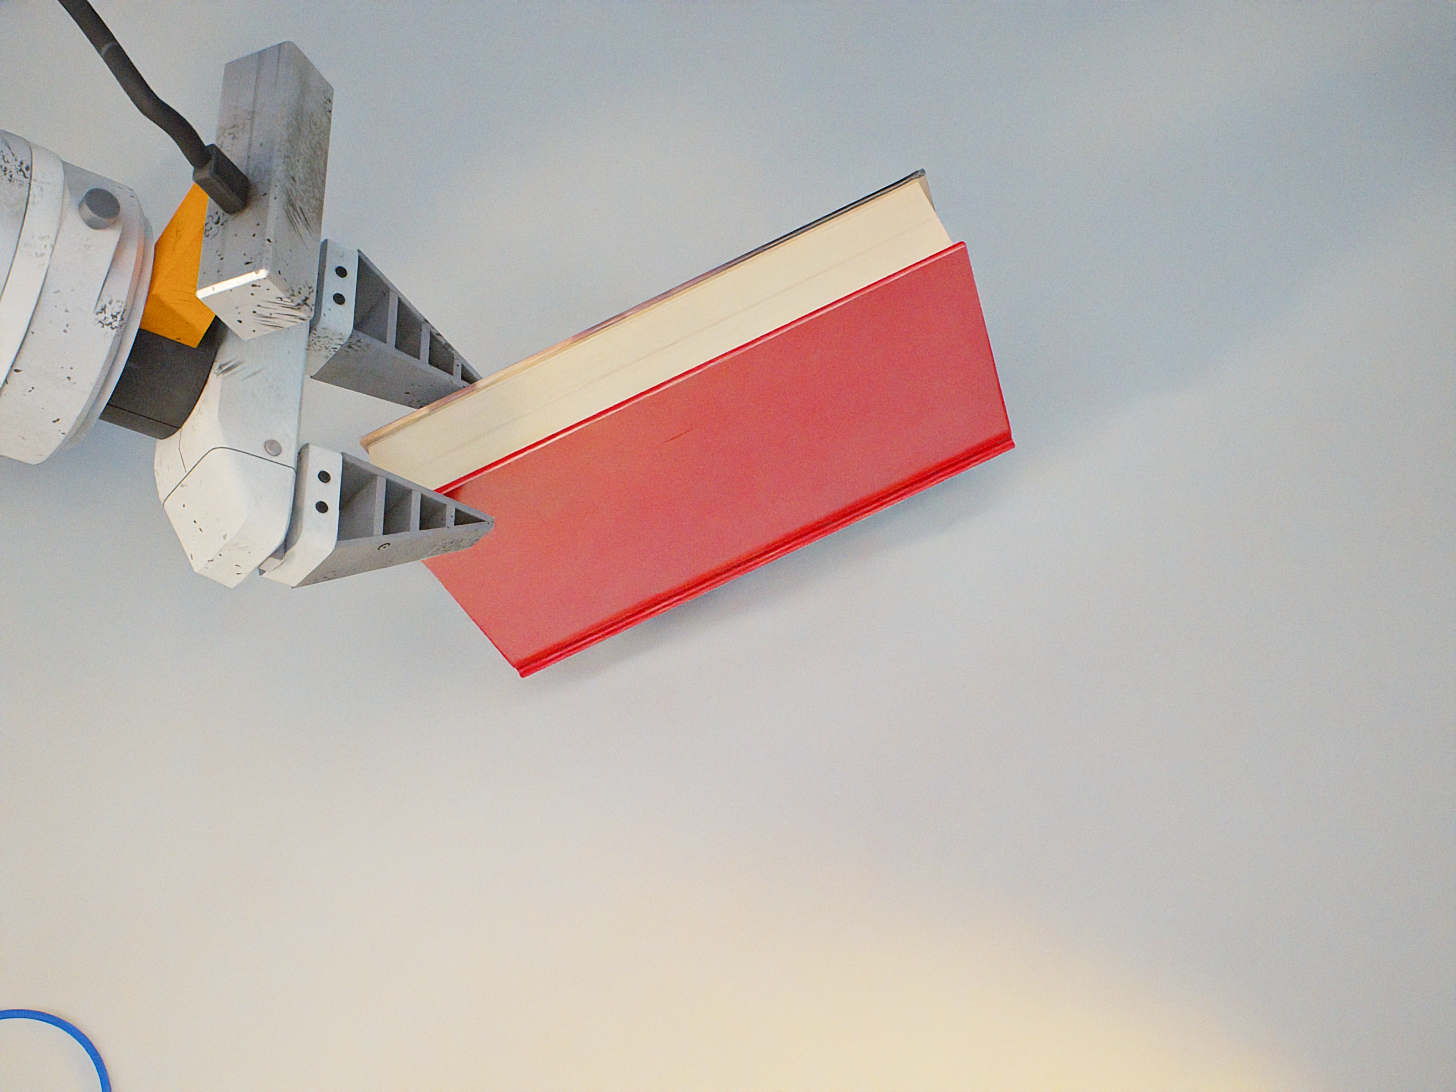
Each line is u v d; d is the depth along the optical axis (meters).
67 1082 0.859
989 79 1.089
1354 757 0.912
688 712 0.928
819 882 0.891
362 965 0.879
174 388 0.690
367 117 1.086
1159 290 1.026
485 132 1.080
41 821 0.912
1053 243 1.040
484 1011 0.869
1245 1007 0.862
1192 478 0.977
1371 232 1.039
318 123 0.654
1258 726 0.919
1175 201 1.050
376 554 0.723
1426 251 1.033
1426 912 0.879
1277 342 1.011
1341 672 0.930
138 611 0.958
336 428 1.000
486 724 0.928
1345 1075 0.849
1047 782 0.910
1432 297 1.021
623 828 0.904
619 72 1.096
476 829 0.905
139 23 1.119
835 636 0.944
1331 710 0.922
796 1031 0.862
